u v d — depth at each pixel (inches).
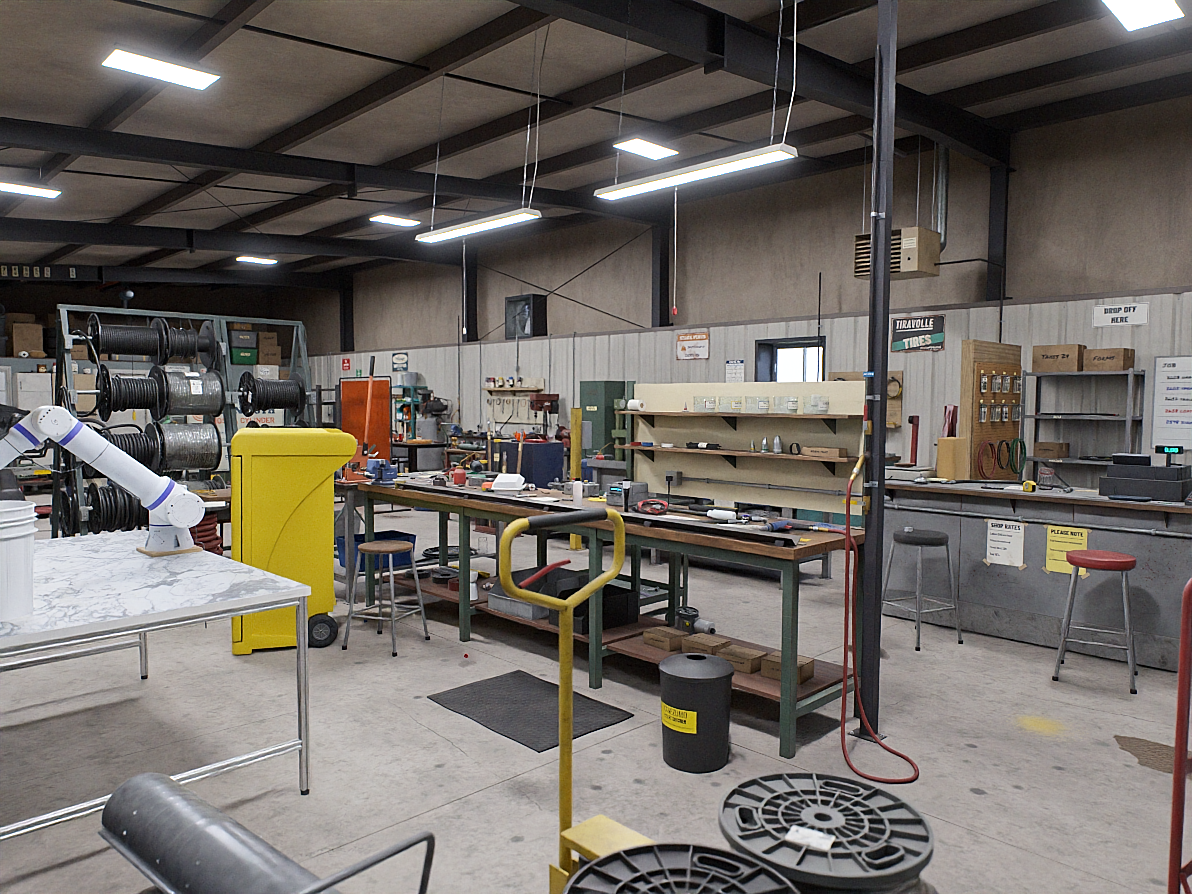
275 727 150.00
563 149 351.17
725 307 438.96
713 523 158.78
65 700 162.89
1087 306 306.66
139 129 287.67
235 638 190.79
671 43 188.38
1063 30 237.53
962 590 214.11
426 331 641.37
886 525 228.18
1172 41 250.05
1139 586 185.95
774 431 168.99
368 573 235.08
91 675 177.61
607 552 323.60
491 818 117.78
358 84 256.06
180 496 141.72
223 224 490.47
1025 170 331.02
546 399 503.87
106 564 138.70
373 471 227.33
